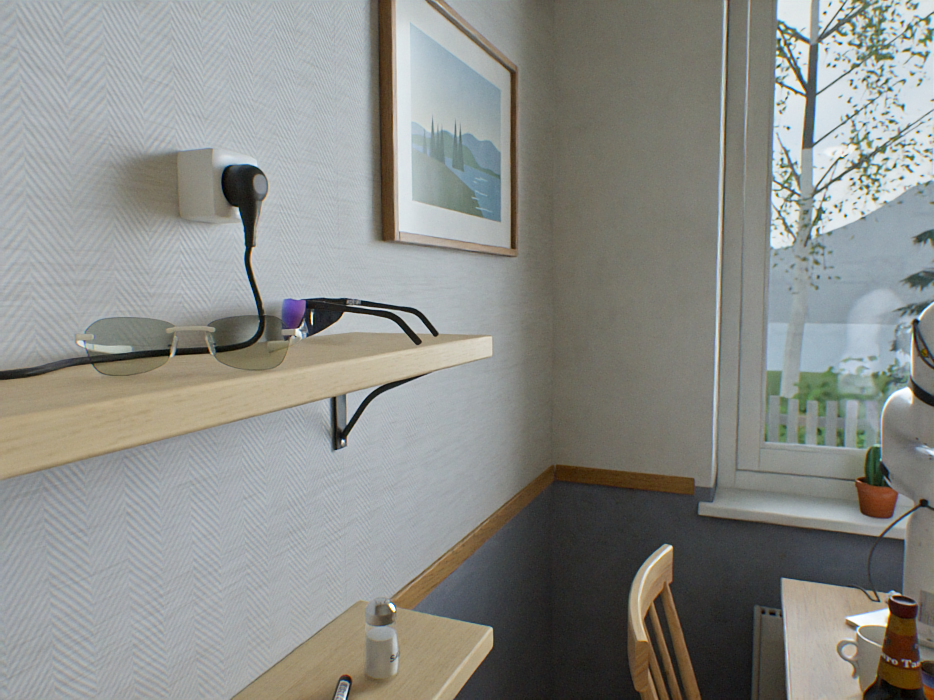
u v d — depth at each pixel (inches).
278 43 29.85
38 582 20.55
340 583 35.48
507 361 57.74
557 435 70.61
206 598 26.85
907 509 62.54
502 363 56.65
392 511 40.31
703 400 64.56
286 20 30.30
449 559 47.02
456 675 29.94
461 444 49.34
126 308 23.12
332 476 34.55
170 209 24.70
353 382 21.73
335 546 34.97
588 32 66.19
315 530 33.35
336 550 35.06
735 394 68.99
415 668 30.28
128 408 14.04
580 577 70.81
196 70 25.64
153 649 24.55
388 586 40.12
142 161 23.54
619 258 66.67
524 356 61.82
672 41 63.20
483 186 50.73
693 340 64.50
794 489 67.50
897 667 28.86
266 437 29.85
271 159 29.64
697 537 65.76
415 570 43.24
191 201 24.80
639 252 65.87
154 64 23.89
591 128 66.78
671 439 66.02
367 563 37.89
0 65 19.12
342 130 34.51
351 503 36.23
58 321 20.90
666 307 65.25
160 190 24.27
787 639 47.23
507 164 55.26
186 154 24.77
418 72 40.90
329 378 20.52
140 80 23.38
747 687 64.98
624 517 68.46
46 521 20.73
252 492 29.12
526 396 62.67
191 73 25.42
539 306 65.53
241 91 27.85
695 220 63.60
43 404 13.18
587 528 70.10
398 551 41.12
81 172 21.46
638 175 65.35
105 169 22.24
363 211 36.51
